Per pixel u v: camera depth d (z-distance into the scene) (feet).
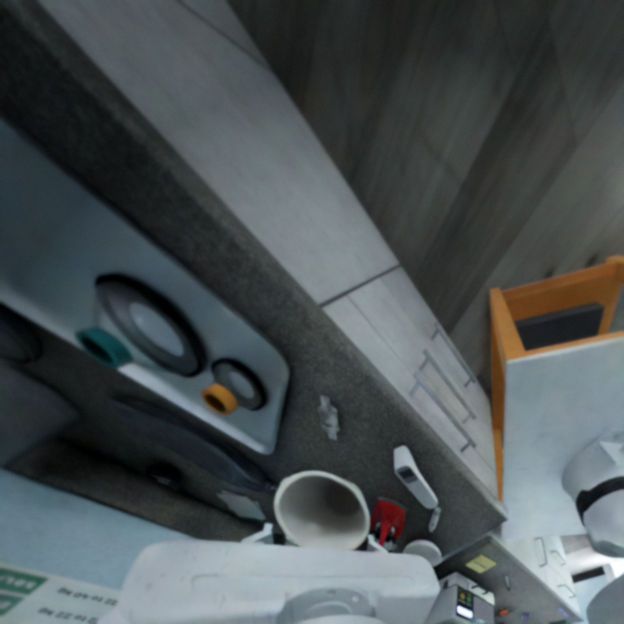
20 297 0.907
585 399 1.299
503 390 3.062
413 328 1.963
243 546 0.527
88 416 1.318
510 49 1.664
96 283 0.860
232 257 0.814
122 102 0.636
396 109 1.850
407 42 1.661
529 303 2.397
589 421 1.395
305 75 1.764
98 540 1.455
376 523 1.874
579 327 2.315
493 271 2.513
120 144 0.654
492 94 1.789
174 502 1.728
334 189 1.723
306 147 1.610
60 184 0.706
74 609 1.305
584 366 1.175
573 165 2.006
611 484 1.331
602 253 2.381
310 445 1.404
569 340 2.399
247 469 1.522
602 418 1.378
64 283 0.879
